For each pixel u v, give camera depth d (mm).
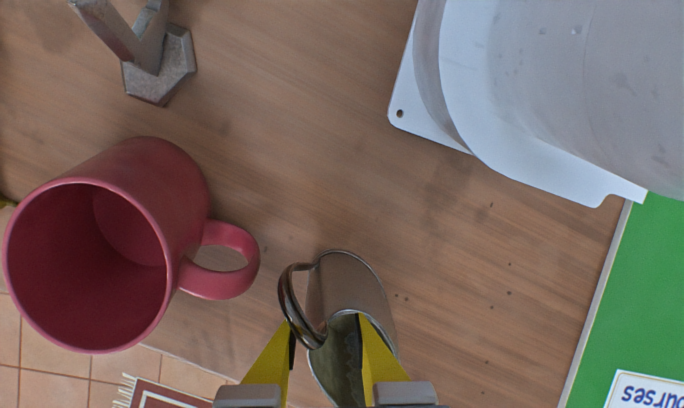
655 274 361
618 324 369
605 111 144
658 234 353
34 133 313
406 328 366
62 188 267
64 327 254
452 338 371
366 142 330
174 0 300
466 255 355
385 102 324
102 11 196
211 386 1480
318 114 323
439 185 341
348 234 345
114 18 209
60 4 296
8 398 1442
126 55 239
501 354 378
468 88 250
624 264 357
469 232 351
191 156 324
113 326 267
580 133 168
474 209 347
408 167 336
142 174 254
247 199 333
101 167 242
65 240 287
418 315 364
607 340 372
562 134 185
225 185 330
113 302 288
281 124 323
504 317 370
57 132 314
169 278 240
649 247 355
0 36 298
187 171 302
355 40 313
